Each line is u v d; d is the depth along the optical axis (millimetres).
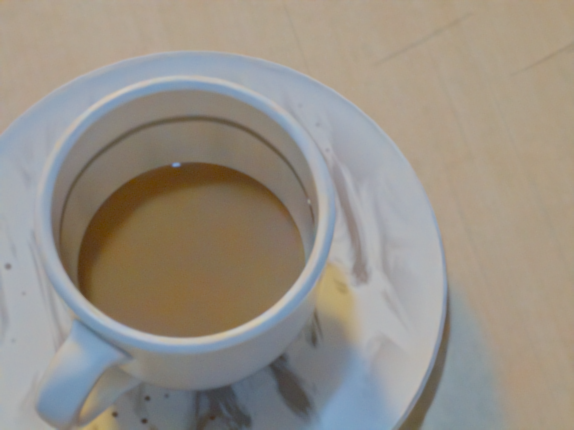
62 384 361
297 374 419
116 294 410
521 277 440
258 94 385
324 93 442
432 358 412
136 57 444
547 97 463
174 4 472
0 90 459
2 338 415
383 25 471
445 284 421
